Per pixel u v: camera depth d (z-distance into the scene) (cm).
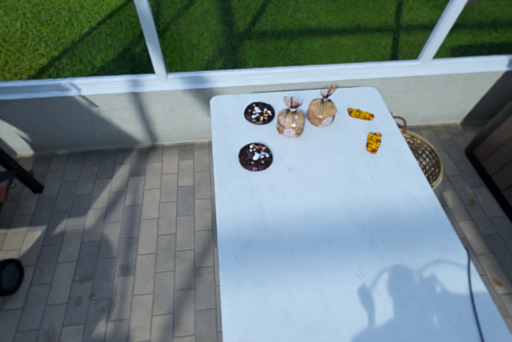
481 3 310.1
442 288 72.9
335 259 76.5
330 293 71.7
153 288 141.0
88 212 163.2
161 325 132.0
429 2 312.2
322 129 103.0
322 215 83.8
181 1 302.3
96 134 178.7
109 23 272.1
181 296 139.2
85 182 174.3
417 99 186.3
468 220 165.5
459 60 169.1
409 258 77.1
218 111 107.0
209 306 136.9
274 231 80.7
